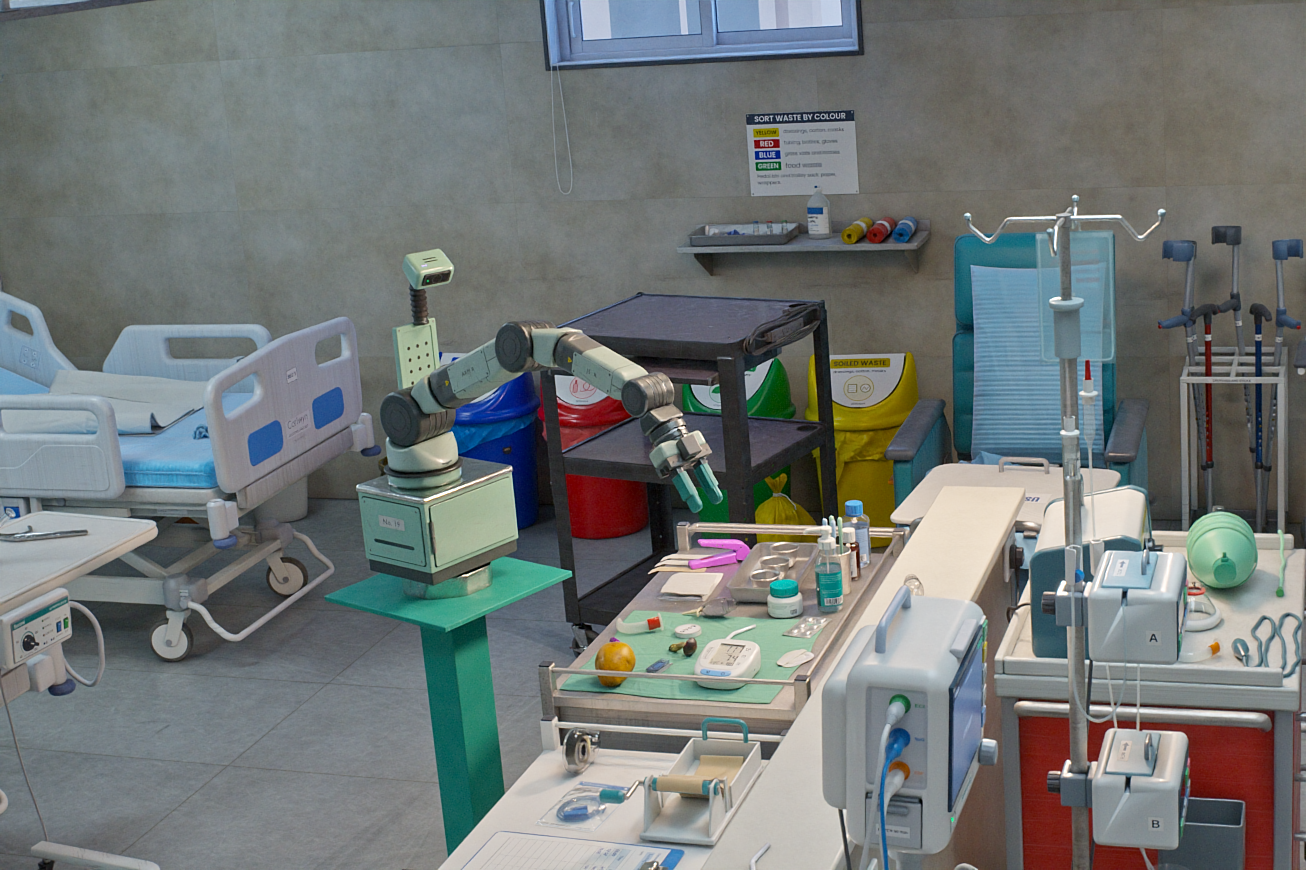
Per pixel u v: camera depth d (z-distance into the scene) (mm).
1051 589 3382
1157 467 6923
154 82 7786
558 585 6794
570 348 3653
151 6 7704
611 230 7339
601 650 3554
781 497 6739
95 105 7899
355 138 7572
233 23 7610
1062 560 3364
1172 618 2746
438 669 4144
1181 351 6792
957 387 6295
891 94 6880
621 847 3063
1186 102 6573
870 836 2171
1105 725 3377
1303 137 6483
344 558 7258
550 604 6615
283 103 7631
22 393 7002
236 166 7767
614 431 6149
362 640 6415
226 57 7657
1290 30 6410
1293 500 6801
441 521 3963
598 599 6063
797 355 7236
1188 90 6561
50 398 6003
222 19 7621
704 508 7060
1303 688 5467
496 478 4077
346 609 6717
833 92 6943
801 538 6705
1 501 6180
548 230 7418
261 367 6119
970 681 2342
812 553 4077
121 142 7905
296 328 7869
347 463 7955
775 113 7025
